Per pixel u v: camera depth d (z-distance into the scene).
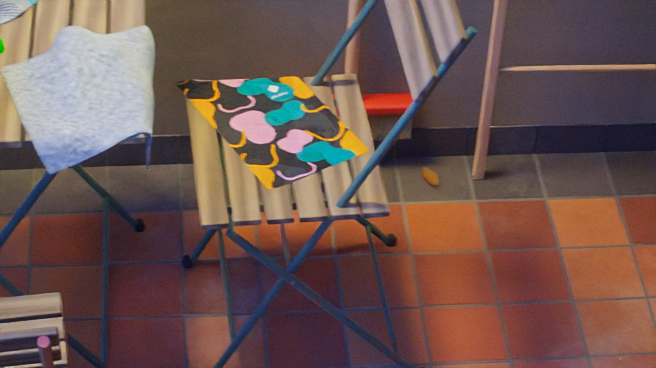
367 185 2.773
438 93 3.404
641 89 3.442
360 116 2.907
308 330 3.137
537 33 3.311
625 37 3.337
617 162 3.534
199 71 3.308
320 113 2.908
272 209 2.720
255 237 3.322
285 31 3.255
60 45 2.546
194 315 3.157
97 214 3.354
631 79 3.420
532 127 3.489
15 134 2.457
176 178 3.443
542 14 3.277
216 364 2.977
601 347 3.129
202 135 2.855
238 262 3.266
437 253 3.307
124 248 3.283
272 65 3.314
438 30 2.562
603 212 3.414
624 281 3.264
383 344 2.974
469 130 3.480
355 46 3.246
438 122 3.461
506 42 3.322
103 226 3.191
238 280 3.229
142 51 2.610
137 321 3.137
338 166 2.807
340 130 2.875
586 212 3.413
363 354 3.097
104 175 3.442
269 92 2.945
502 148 3.525
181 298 3.188
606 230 3.374
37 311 2.529
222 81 2.964
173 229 3.328
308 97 2.939
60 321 2.517
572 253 3.320
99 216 3.349
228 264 3.261
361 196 2.752
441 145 3.503
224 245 3.300
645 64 3.302
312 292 2.844
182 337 3.111
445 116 3.451
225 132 2.858
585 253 3.321
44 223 3.328
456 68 3.360
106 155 3.450
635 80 3.423
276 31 3.253
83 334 3.106
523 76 3.390
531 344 3.130
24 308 2.533
